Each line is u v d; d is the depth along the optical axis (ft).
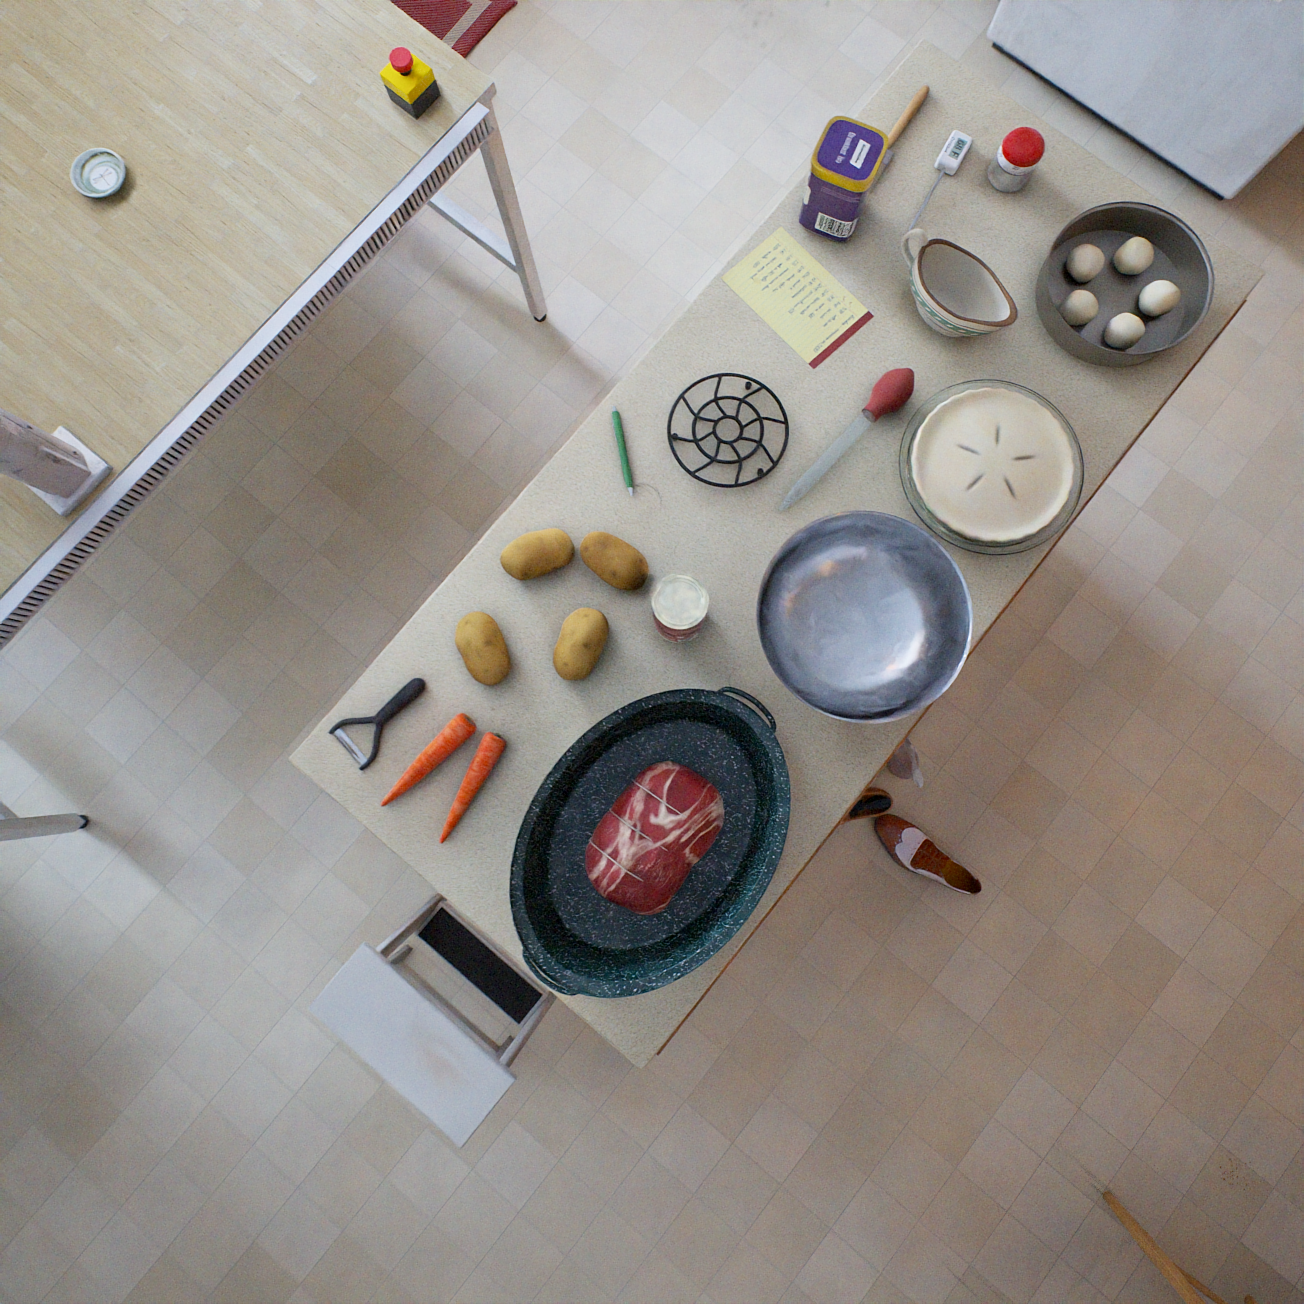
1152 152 6.925
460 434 6.677
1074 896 6.110
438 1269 5.770
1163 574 6.464
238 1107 5.936
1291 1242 5.761
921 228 3.656
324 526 6.571
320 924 6.119
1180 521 6.526
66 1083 5.970
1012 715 6.310
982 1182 5.827
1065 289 3.594
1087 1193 5.813
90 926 6.129
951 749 6.276
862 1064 5.948
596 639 3.246
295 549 6.545
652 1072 5.950
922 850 5.920
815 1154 5.861
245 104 4.456
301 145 4.418
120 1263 5.793
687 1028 5.993
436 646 3.395
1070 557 6.490
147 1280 5.776
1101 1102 5.899
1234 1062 5.933
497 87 7.141
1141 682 6.340
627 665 3.377
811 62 7.154
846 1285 5.737
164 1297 5.759
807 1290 5.734
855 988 6.026
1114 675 6.350
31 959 6.098
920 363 3.562
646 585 3.426
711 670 3.372
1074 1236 5.773
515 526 3.468
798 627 3.382
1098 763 6.252
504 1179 5.852
